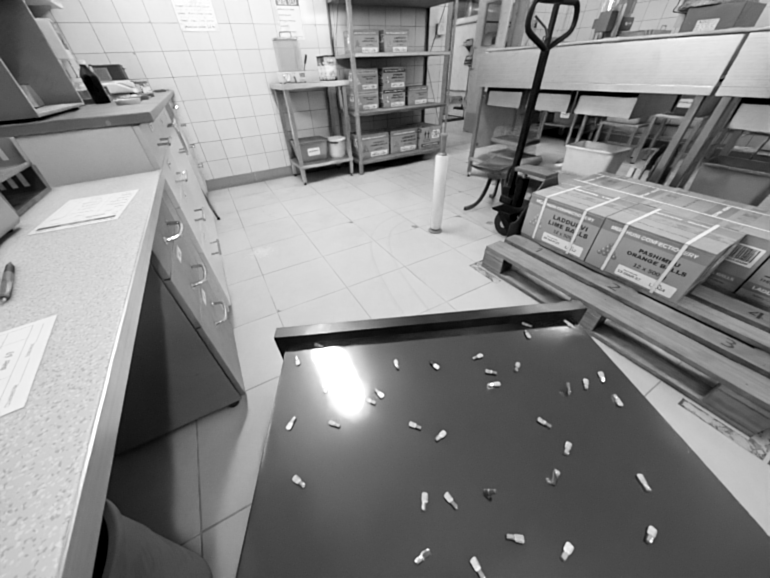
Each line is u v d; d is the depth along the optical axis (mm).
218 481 848
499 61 2301
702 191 1736
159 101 1185
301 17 2611
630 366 1110
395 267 1724
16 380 262
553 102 2142
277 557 285
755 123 1379
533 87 1534
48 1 1711
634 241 1225
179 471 873
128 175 829
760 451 851
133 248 464
